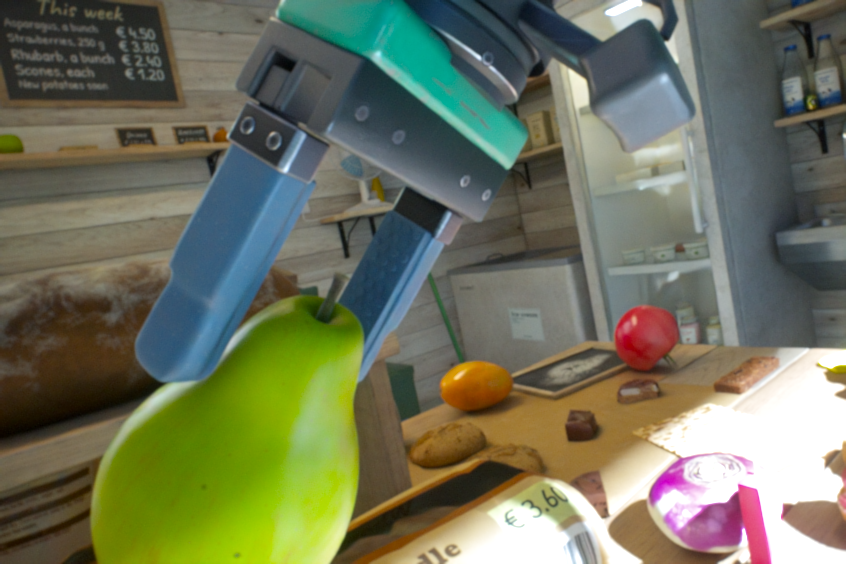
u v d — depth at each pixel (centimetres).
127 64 220.7
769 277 217.9
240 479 14.6
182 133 225.2
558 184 328.0
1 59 196.4
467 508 35.9
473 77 15.7
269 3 259.1
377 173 269.0
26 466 32.2
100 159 206.1
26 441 34.0
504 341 289.2
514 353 285.8
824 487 49.2
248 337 15.0
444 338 310.8
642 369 88.4
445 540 33.0
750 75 217.5
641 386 77.1
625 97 12.5
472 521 34.6
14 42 199.0
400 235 19.7
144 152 208.8
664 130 13.4
